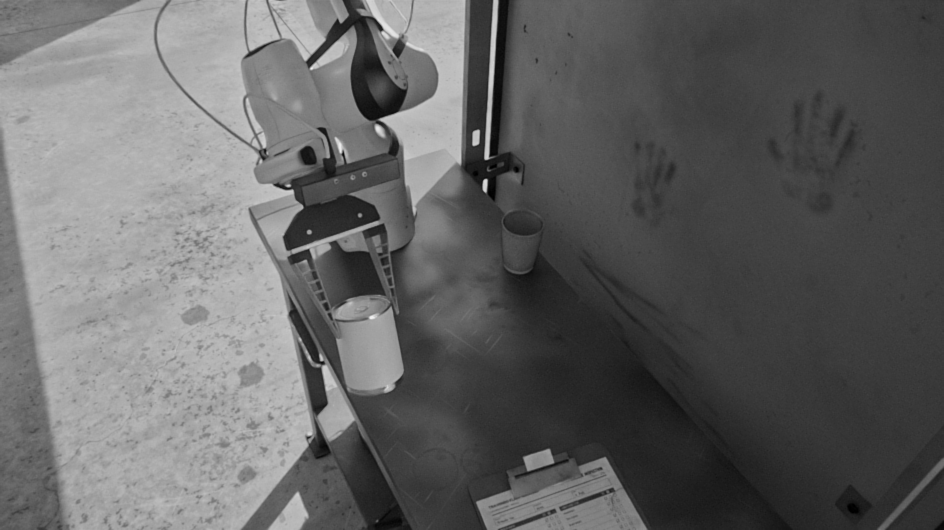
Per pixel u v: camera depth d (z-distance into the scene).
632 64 1.234
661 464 1.106
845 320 1.012
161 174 3.002
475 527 1.021
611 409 1.177
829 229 0.986
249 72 0.889
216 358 2.312
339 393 1.991
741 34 1.011
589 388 1.206
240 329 2.404
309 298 1.333
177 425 2.126
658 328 1.419
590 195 1.480
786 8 0.934
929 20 0.783
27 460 2.026
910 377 0.949
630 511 1.042
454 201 1.557
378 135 1.284
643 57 1.204
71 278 2.547
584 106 1.398
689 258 1.267
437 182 1.604
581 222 1.544
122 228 2.749
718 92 1.083
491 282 1.380
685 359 1.374
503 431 1.139
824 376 1.080
